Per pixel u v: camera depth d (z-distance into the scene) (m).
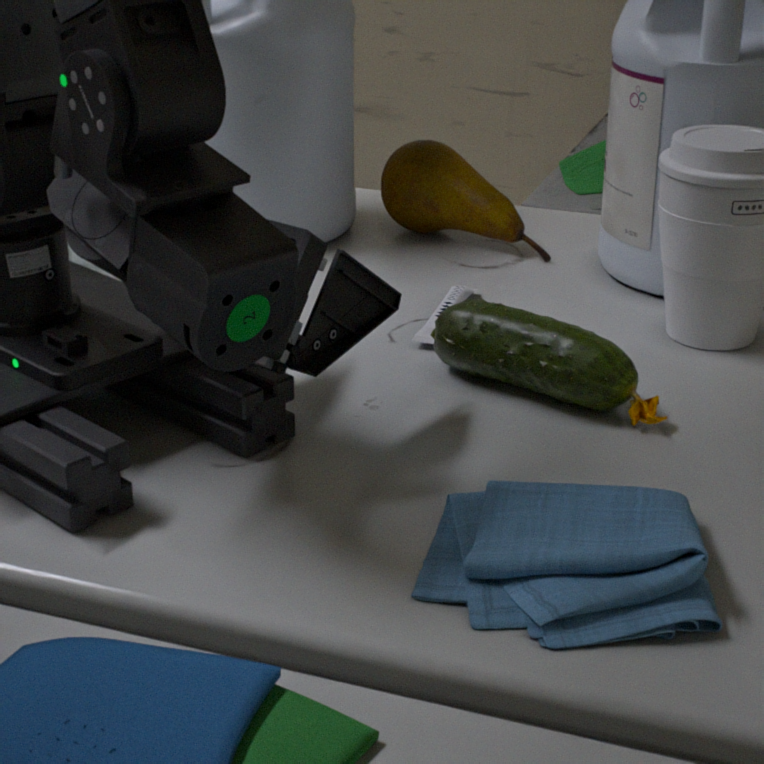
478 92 2.637
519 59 2.586
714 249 0.926
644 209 1.034
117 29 0.649
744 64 0.968
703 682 0.627
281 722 0.584
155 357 0.828
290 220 1.128
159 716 0.576
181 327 0.677
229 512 0.762
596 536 0.707
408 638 0.656
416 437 0.845
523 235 1.131
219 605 0.681
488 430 0.854
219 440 0.828
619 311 1.032
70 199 0.729
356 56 2.693
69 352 0.807
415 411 0.877
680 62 0.978
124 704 0.583
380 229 1.202
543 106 2.605
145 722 0.573
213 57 0.680
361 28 2.668
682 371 0.934
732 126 0.964
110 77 0.652
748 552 0.727
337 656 0.656
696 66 0.974
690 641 0.655
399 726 0.598
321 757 0.568
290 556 0.722
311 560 0.718
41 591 0.705
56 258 0.836
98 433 0.755
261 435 0.818
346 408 0.881
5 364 0.821
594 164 1.657
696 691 0.621
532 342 0.879
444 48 2.627
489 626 0.662
